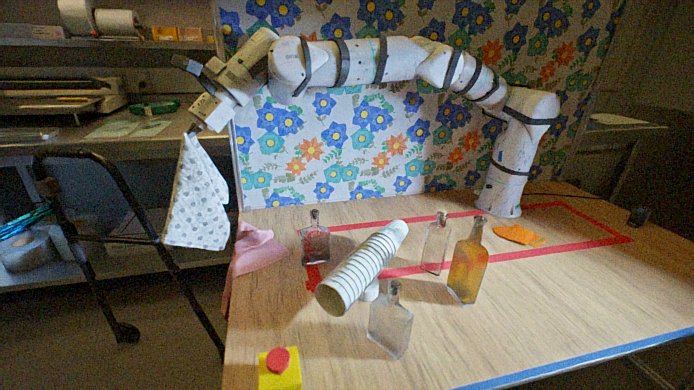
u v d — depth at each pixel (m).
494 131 1.172
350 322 0.653
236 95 0.740
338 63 0.682
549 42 1.063
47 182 0.929
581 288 0.763
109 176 1.900
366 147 1.072
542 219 1.061
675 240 0.966
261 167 1.011
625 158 1.676
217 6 0.775
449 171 1.205
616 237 0.972
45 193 0.945
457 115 1.103
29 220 0.911
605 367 1.318
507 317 0.676
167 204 2.067
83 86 1.369
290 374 0.495
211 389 1.193
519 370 0.567
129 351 1.326
